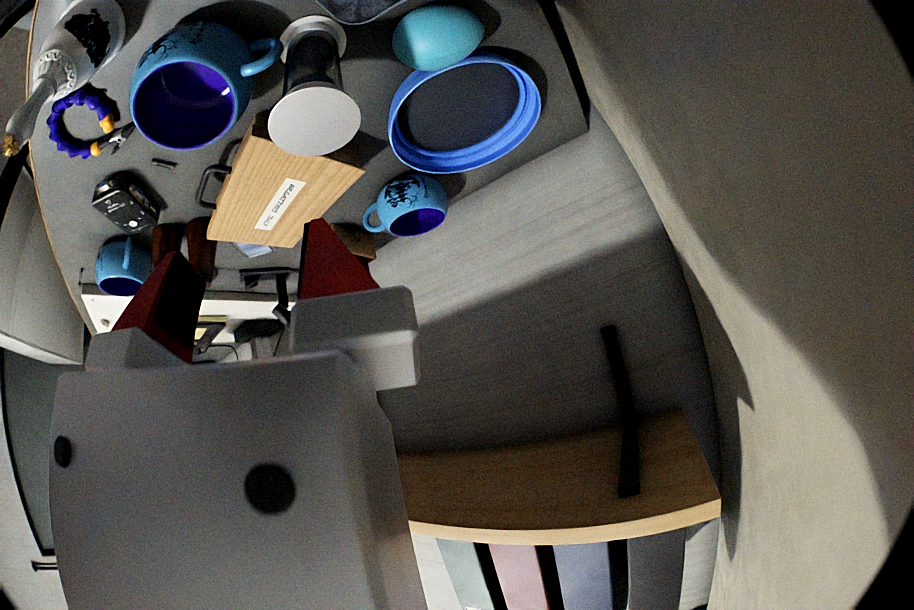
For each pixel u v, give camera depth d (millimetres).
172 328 62
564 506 223
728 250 152
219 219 305
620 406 357
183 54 105
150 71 99
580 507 210
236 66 141
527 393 455
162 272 63
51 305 701
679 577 123
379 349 52
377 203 430
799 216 59
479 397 503
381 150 356
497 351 489
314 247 67
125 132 155
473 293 520
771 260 95
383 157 371
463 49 185
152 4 78
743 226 118
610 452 295
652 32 103
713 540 227
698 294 267
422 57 186
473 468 407
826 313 51
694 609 189
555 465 324
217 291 582
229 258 478
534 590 201
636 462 225
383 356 55
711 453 272
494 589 236
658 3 77
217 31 118
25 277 475
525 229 469
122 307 419
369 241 565
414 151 363
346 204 451
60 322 781
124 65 106
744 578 87
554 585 210
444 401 544
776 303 98
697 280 256
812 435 56
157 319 56
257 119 231
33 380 630
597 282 401
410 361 59
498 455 433
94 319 401
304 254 68
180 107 174
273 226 366
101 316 406
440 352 554
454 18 164
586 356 405
